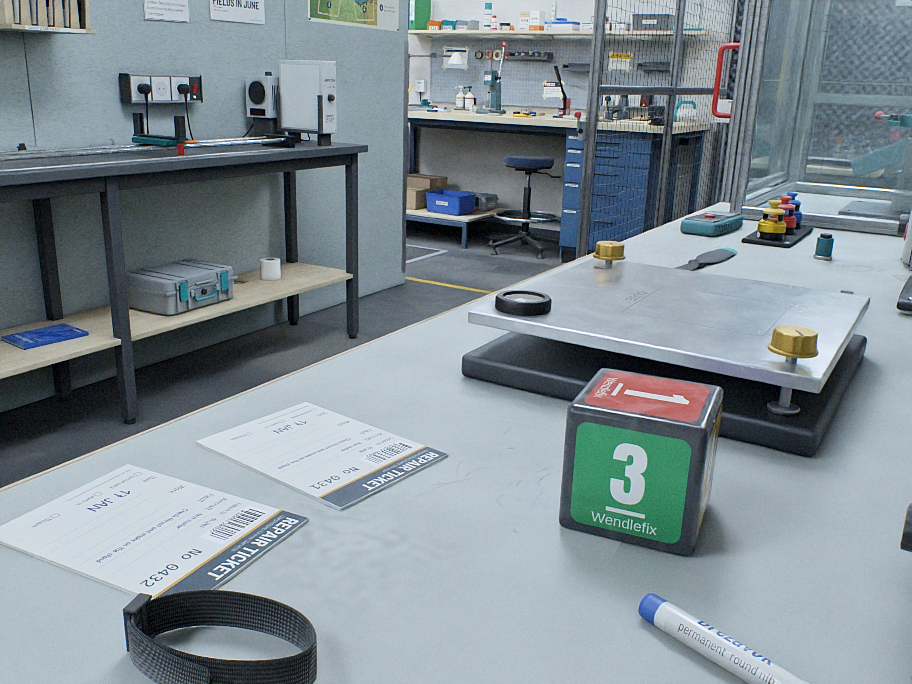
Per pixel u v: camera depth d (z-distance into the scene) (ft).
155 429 2.067
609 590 1.469
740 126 5.453
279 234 12.677
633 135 16.483
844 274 4.037
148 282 9.720
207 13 10.791
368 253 14.678
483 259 18.167
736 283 2.861
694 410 1.578
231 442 1.984
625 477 1.575
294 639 1.295
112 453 1.925
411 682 1.230
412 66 21.573
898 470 1.970
